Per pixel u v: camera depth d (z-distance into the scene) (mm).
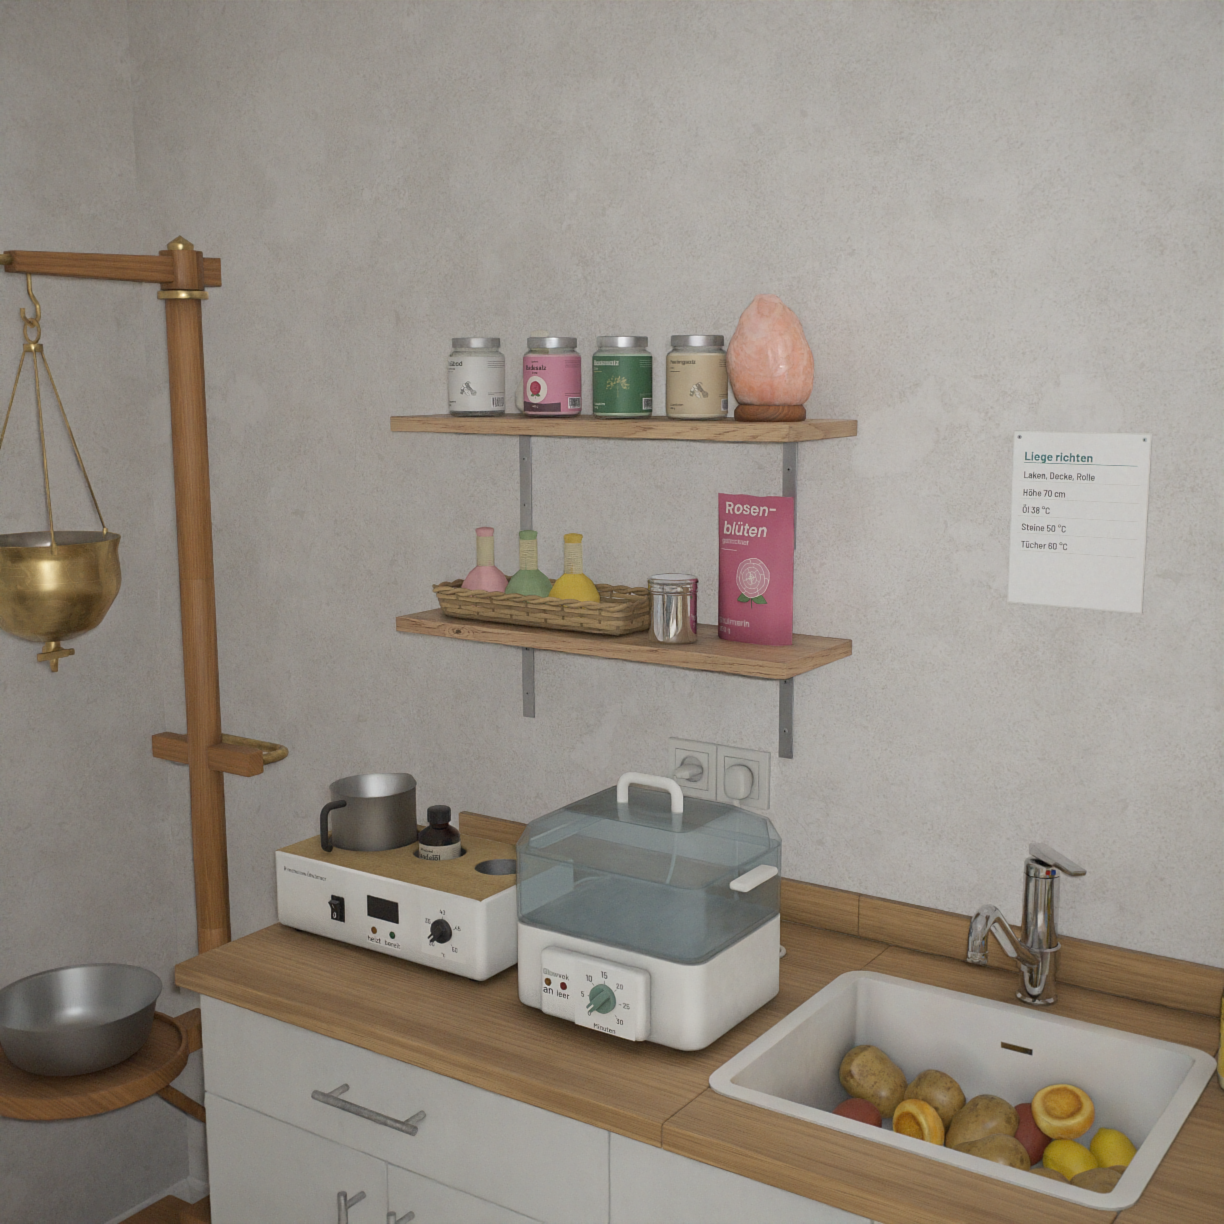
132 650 2841
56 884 2746
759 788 2174
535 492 2340
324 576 2623
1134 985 1896
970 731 1991
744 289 2089
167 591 2864
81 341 2688
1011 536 1919
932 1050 1921
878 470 2014
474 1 2277
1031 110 1836
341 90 2449
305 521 2631
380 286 2460
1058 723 1923
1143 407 1810
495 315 2337
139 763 2878
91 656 2765
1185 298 1766
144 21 2685
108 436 2753
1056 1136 1766
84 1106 2221
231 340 2672
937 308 1937
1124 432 1827
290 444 2626
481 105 2297
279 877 2125
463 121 2320
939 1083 1840
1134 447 1818
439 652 2498
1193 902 1858
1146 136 1766
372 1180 1918
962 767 2005
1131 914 1904
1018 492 1906
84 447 2713
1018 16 1829
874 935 2093
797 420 1948
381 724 2595
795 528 2089
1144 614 1843
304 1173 1991
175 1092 2530
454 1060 1751
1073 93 1805
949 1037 1905
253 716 2776
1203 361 1765
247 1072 2028
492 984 1953
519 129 2263
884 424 2000
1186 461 1791
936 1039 1916
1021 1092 1860
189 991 2994
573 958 1786
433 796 2550
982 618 1960
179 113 2667
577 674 2343
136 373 2792
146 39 2688
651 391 2069
